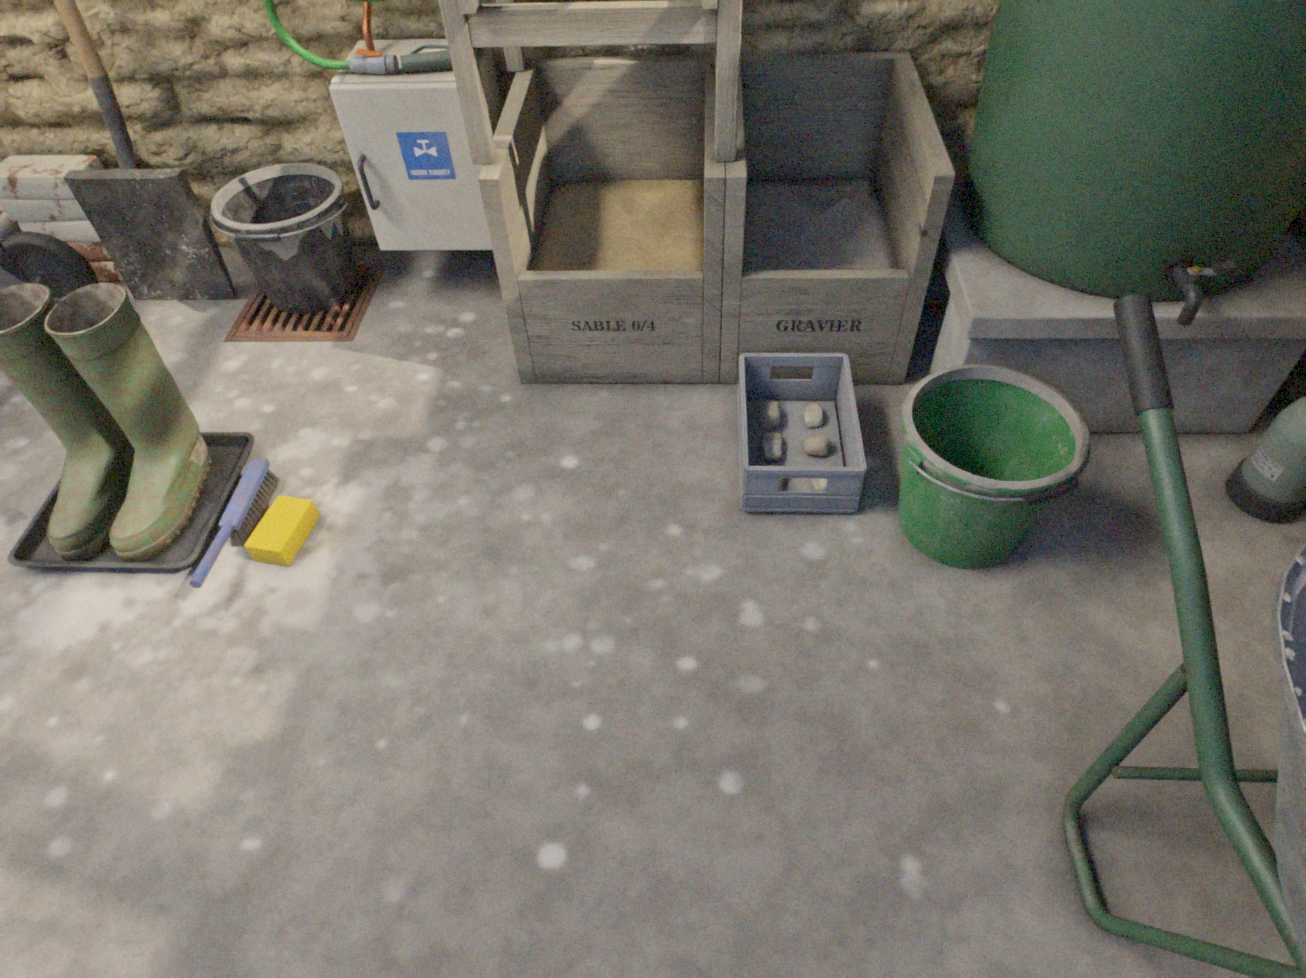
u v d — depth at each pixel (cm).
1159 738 122.2
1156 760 120.1
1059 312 139.8
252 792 121.3
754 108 178.6
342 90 160.6
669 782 120.2
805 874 111.5
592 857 113.7
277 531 147.3
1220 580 139.8
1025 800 117.0
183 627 140.3
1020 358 149.8
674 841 114.8
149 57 180.0
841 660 132.2
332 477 161.8
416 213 179.7
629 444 165.1
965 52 173.4
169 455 151.9
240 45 178.8
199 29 177.4
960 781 119.0
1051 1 120.5
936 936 106.1
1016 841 113.4
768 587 141.8
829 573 143.2
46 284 191.2
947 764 120.7
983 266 149.0
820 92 175.5
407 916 109.6
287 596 143.7
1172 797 116.6
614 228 175.4
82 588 146.3
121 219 185.5
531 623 138.6
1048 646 132.6
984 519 130.0
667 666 132.6
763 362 163.8
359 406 174.7
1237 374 150.5
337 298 196.6
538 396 175.1
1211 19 107.9
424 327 191.6
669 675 131.5
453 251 211.8
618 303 161.4
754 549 147.2
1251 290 142.0
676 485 157.6
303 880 113.0
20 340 133.9
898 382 173.4
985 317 140.0
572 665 133.2
